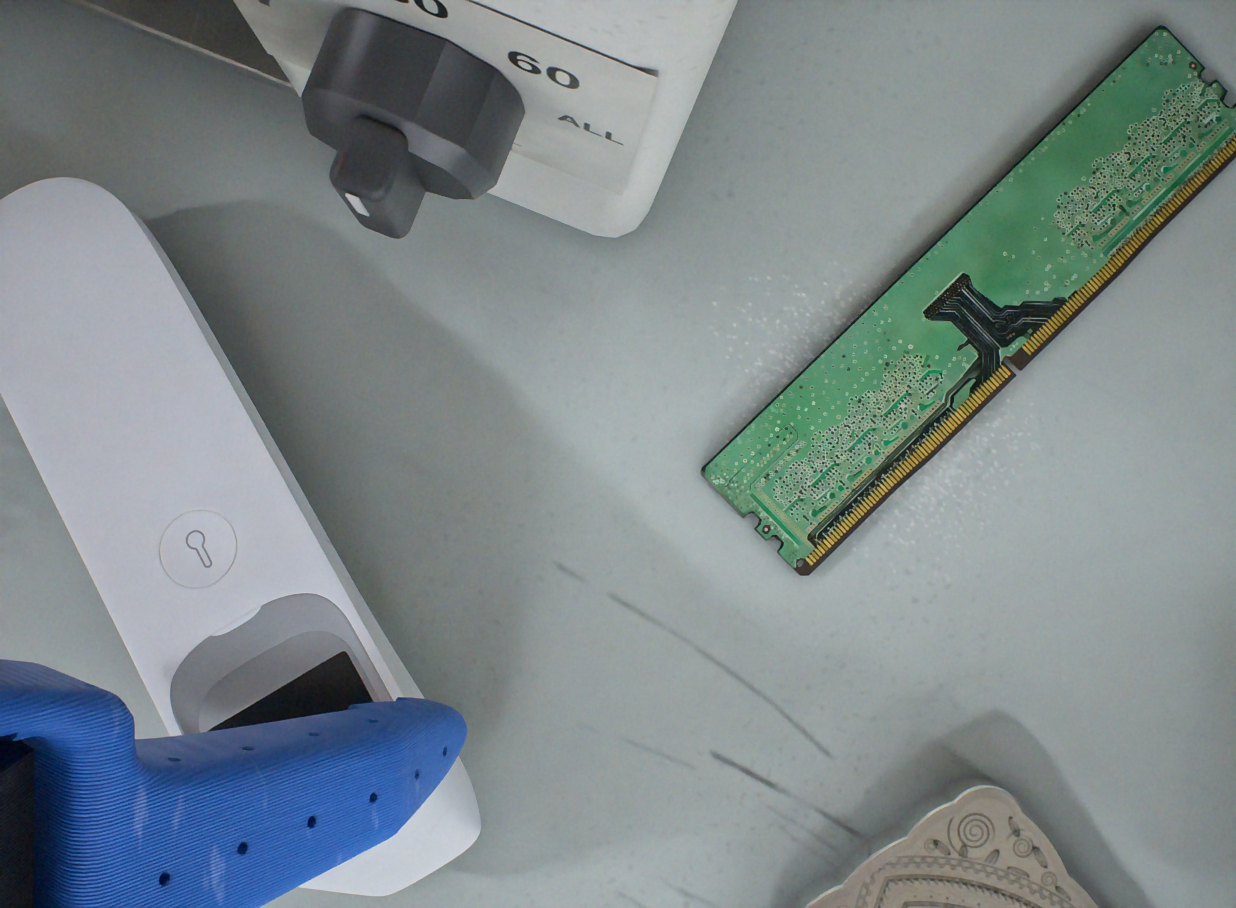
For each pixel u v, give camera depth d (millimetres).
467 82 157
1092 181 256
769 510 252
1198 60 260
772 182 256
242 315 251
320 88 157
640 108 152
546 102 165
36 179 249
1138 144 257
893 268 257
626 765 253
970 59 258
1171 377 259
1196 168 257
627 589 253
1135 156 257
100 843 121
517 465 253
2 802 115
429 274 253
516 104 166
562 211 230
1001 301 255
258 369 251
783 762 254
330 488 251
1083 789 257
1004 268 255
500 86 160
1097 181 256
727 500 252
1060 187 256
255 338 251
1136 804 257
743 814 254
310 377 251
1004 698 257
